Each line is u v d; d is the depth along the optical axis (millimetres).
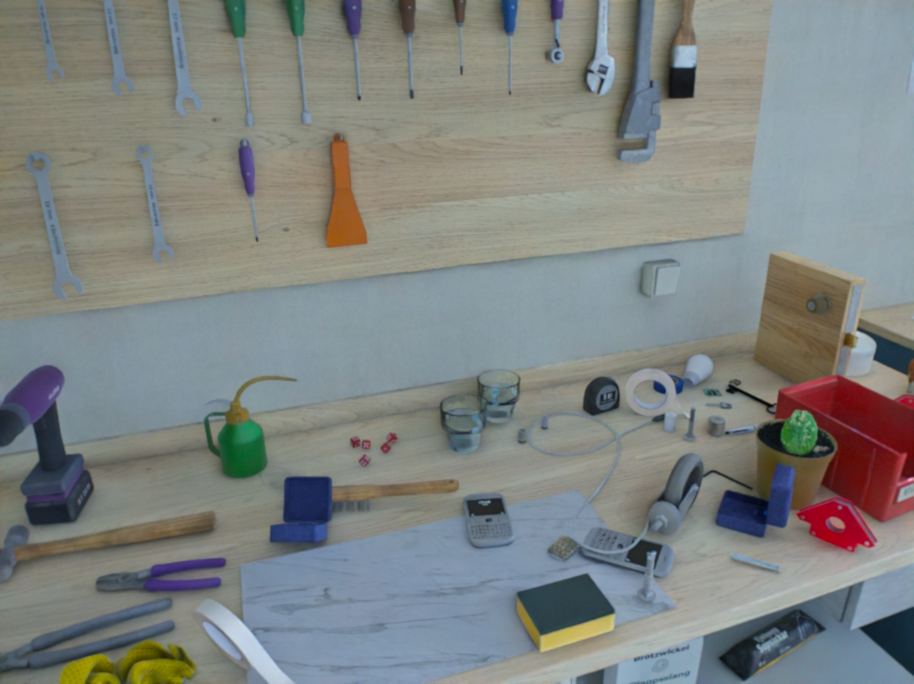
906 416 1086
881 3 1397
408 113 1141
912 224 1656
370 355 1312
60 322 1110
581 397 1411
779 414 1157
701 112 1319
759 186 1464
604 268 1411
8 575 925
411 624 846
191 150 1054
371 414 1343
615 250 1404
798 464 996
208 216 1098
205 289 1138
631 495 1090
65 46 951
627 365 1505
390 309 1291
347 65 1083
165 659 759
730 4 1256
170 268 1108
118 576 918
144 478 1165
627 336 1493
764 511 1021
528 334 1409
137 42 978
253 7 1011
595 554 941
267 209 1124
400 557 963
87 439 1193
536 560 950
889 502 987
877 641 1722
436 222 1227
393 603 880
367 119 1124
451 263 1265
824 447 1018
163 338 1174
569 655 797
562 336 1438
